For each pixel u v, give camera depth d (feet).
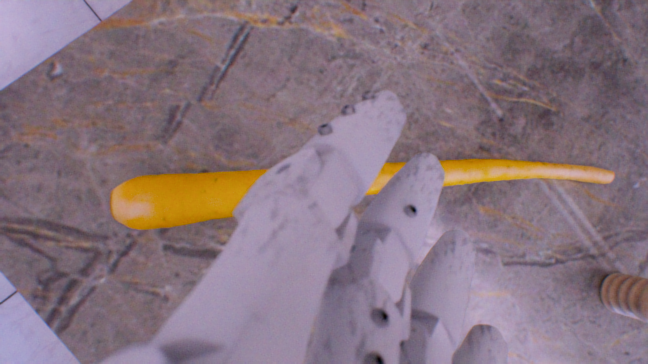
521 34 0.680
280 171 0.205
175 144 0.589
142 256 0.572
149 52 0.593
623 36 0.707
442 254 0.303
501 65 0.670
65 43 2.929
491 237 0.647
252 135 0.605
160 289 0.572
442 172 0.325
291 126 0.615
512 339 0.640
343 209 0.207
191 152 0.591
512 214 0.655
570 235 0.667
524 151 0.666
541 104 0.676
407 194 0.276
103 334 0.558
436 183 0.309
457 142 0.650
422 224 0.273
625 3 0.712
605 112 0.692
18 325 2.761
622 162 0.690
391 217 0.255
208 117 0.598
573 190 0.673
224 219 0.591
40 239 0.555
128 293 0.566
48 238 0.557
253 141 0.605
